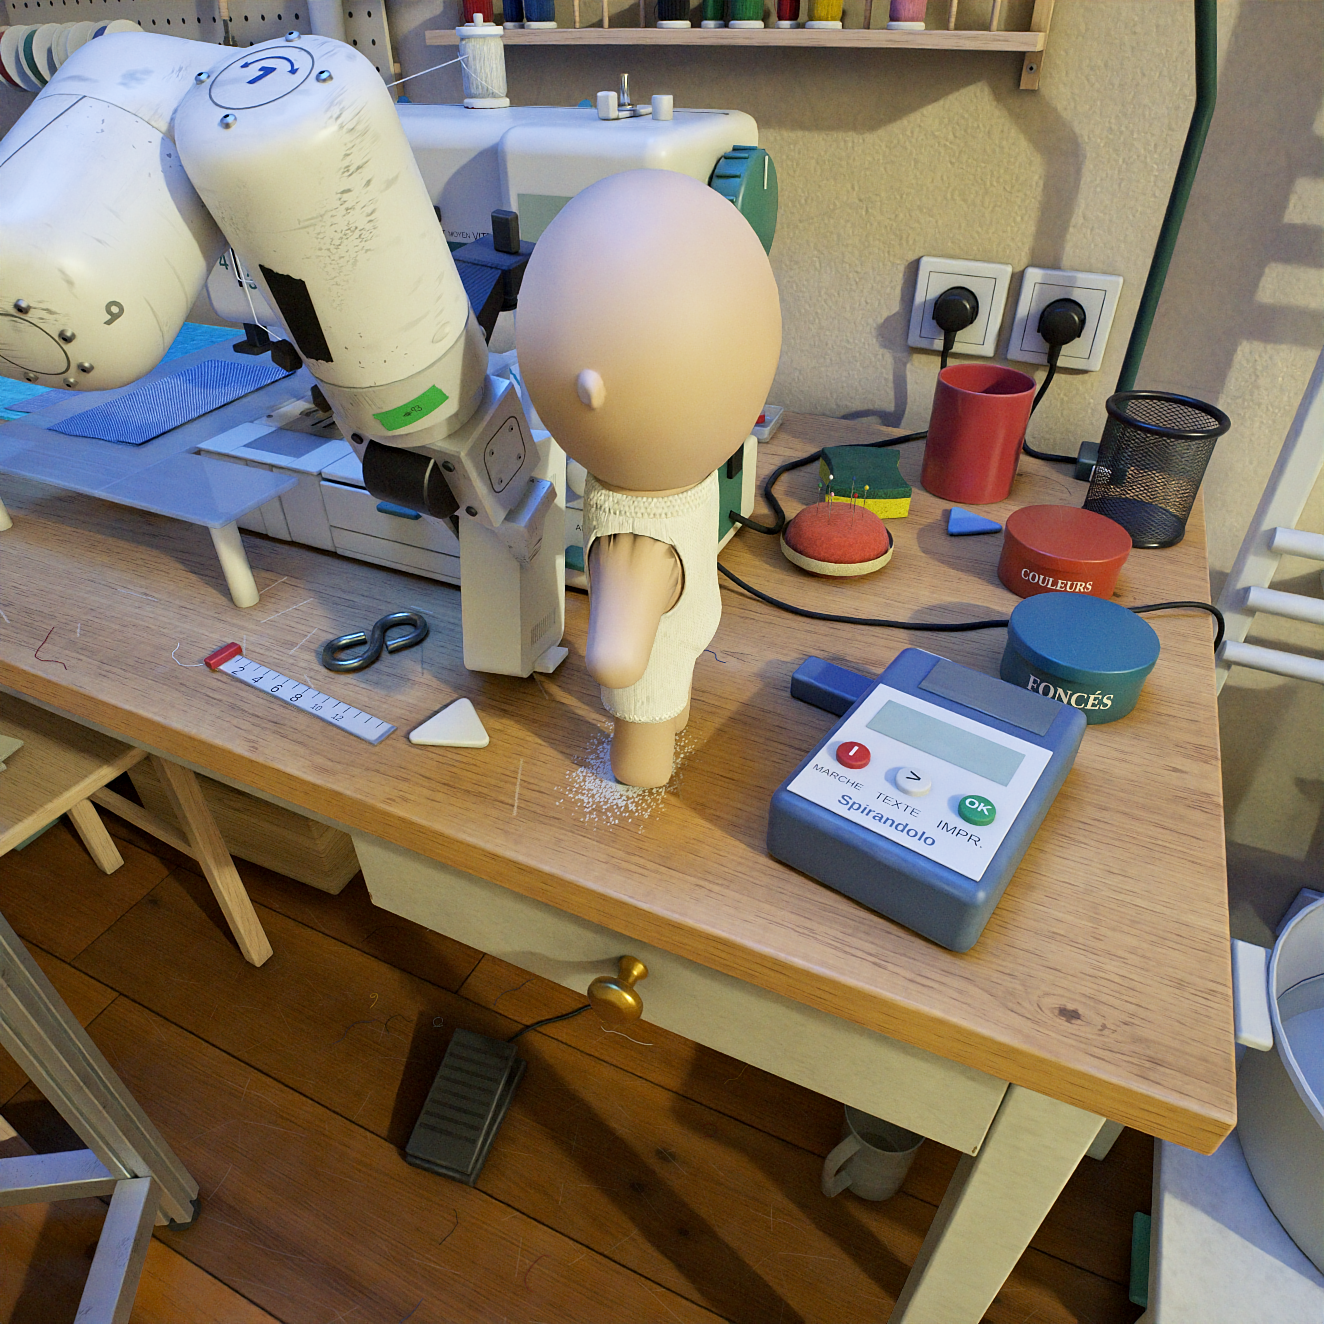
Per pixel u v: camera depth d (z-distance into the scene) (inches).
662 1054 46.00
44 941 51.54
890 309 34.24
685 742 20.65
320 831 51.38
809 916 16.70
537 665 22.13
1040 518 25.93
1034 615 21.83
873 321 34.75
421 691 22.23
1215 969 15.65
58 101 11.57
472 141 20.39
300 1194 40.41
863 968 15.78
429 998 48.66
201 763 21.61
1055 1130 17.26
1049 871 17.50
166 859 56.66
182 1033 46.90
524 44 31.86
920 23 27.12
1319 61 25.16
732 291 12.75
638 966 19.41
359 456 17.41
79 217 10.98
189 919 52.88
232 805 53.05
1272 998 24.88
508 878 18.42
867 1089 18.51
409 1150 40.63
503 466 16.96
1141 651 20.60
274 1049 46.20
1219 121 26.92
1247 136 26.83
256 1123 43.05
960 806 16.23
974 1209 20.09
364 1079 44.91
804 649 23.58
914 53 29.35
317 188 11.29
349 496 25.70
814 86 31.14
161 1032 46.93
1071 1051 14.45
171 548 28.23
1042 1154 17.87
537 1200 40.26
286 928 52.38
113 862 55.52
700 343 12.65
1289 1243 24.98
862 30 27.35
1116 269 30.30
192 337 46.14
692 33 29.39
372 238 12.19
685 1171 41.28
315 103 10.93
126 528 29.36
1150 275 28.18
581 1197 40.36
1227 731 37.70
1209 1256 24.79
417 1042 46.56
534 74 34.97
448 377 14.66
